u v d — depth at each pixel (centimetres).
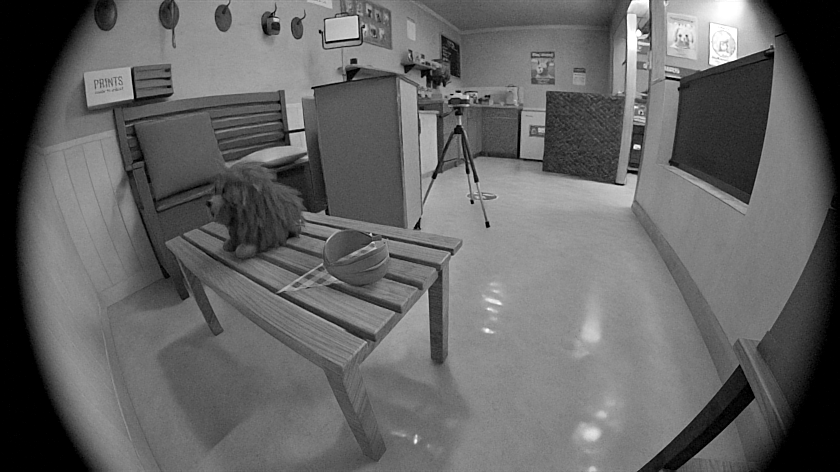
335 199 136.7
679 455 27.2
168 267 94.8
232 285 47.3
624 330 81.7
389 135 118.4
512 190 254.2
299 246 63.4
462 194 243.9
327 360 32.0
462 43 438.8
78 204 73.4
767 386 15.1
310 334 36.2
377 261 47.9
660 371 62.8
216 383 65.0
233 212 53.9
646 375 62.9
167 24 89.4
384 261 49.2
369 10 227.5
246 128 153.5
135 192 98.0
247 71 145.6
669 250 116.5
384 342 86.6
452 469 48.1
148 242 111.1
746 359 19.7
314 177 139.1
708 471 25.4
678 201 113.4
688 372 59.3
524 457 49.0
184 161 108.3
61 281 42.1
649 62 150.7
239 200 51.6
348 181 131.2
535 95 423.1
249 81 149.3
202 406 56.6
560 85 396.3
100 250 86.1
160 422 48.1
